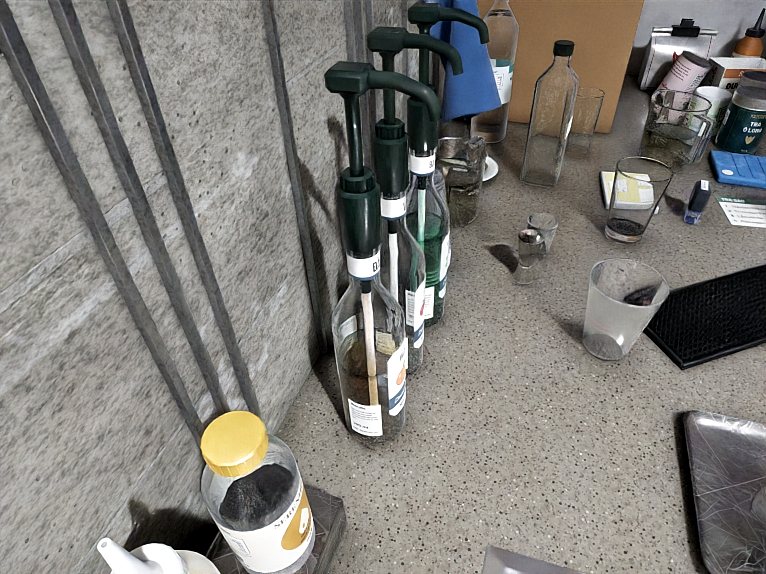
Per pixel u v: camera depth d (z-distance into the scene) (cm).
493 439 58.1
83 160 27.4
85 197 27.1
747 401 60.6
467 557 48.3
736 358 65.8
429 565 47.8
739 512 50.0
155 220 33.8
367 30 64.1
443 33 93.4
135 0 28.7
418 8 47.2
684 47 133.4
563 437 58.0
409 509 52.2
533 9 110.0
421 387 64.3
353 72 32.7
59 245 26.9
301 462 56.8
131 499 36.5
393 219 51.4
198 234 37.3
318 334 66.9
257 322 50.5
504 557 47.7
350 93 33.7
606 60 110.7
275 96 45.7
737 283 76.5
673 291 75.1
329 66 55.5
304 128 52.5
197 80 35.2
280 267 53.0
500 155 113.6
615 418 59.6
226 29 37.2
